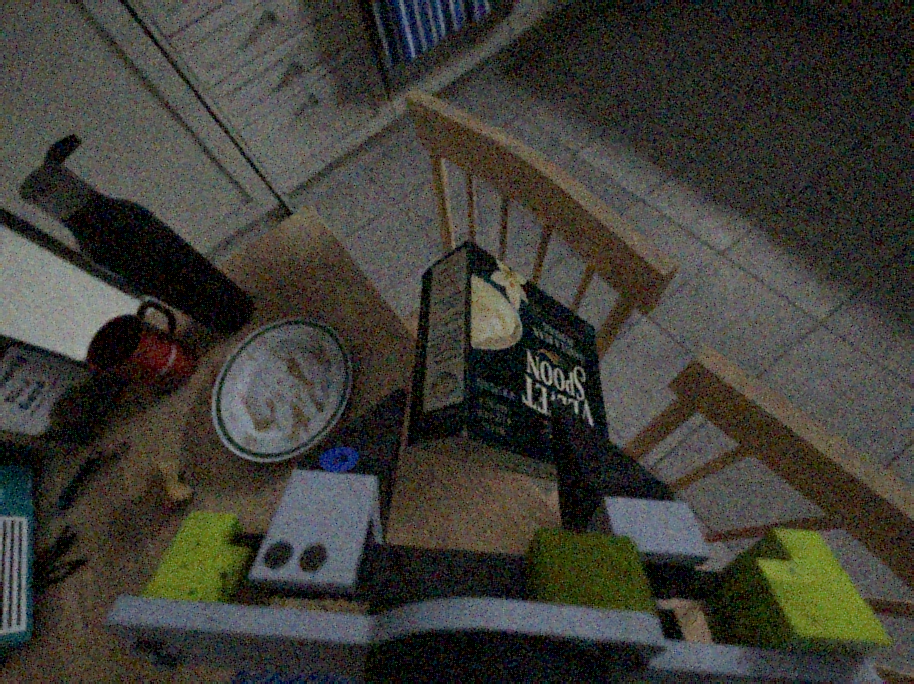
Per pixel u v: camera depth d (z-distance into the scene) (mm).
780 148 1429
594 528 112
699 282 1287
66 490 539
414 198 1657
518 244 1472
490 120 1756
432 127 557
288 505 99
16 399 484
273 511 485
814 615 83
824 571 91
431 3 1293
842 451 293
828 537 972
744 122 1503
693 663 82
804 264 1247
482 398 149
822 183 1345
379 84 1496
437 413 150
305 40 1258
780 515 1006
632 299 444
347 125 1543
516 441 155
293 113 1389
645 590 80
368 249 1594
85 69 1012
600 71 1751
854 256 1229
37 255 1188
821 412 1080
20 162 1061
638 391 1188
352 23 1304
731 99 1557
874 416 1053
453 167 1685
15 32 906
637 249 389
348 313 579
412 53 1370
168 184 1304
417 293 1469
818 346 1146
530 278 1406
